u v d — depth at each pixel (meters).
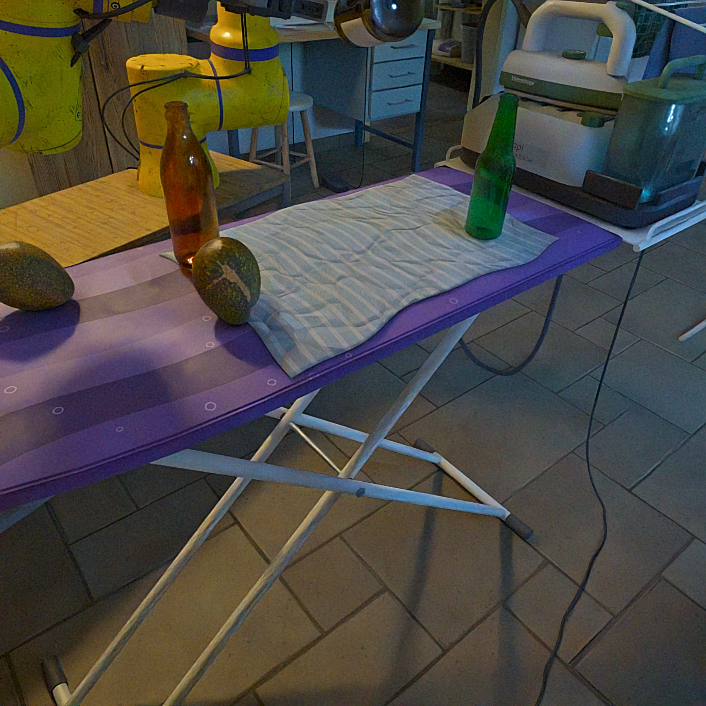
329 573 1.317
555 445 1.664
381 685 1.130
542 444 1.665
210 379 0.595
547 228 0.915
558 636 1.215
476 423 1.724
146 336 0.648
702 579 1.340
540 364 1.965
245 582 1.292
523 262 0.818
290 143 3.450
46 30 0.540
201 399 0.573
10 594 1.249
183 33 2.386
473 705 1.108
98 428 0.535
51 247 1.201
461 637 1.213
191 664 1.148
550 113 0.992
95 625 1.203
